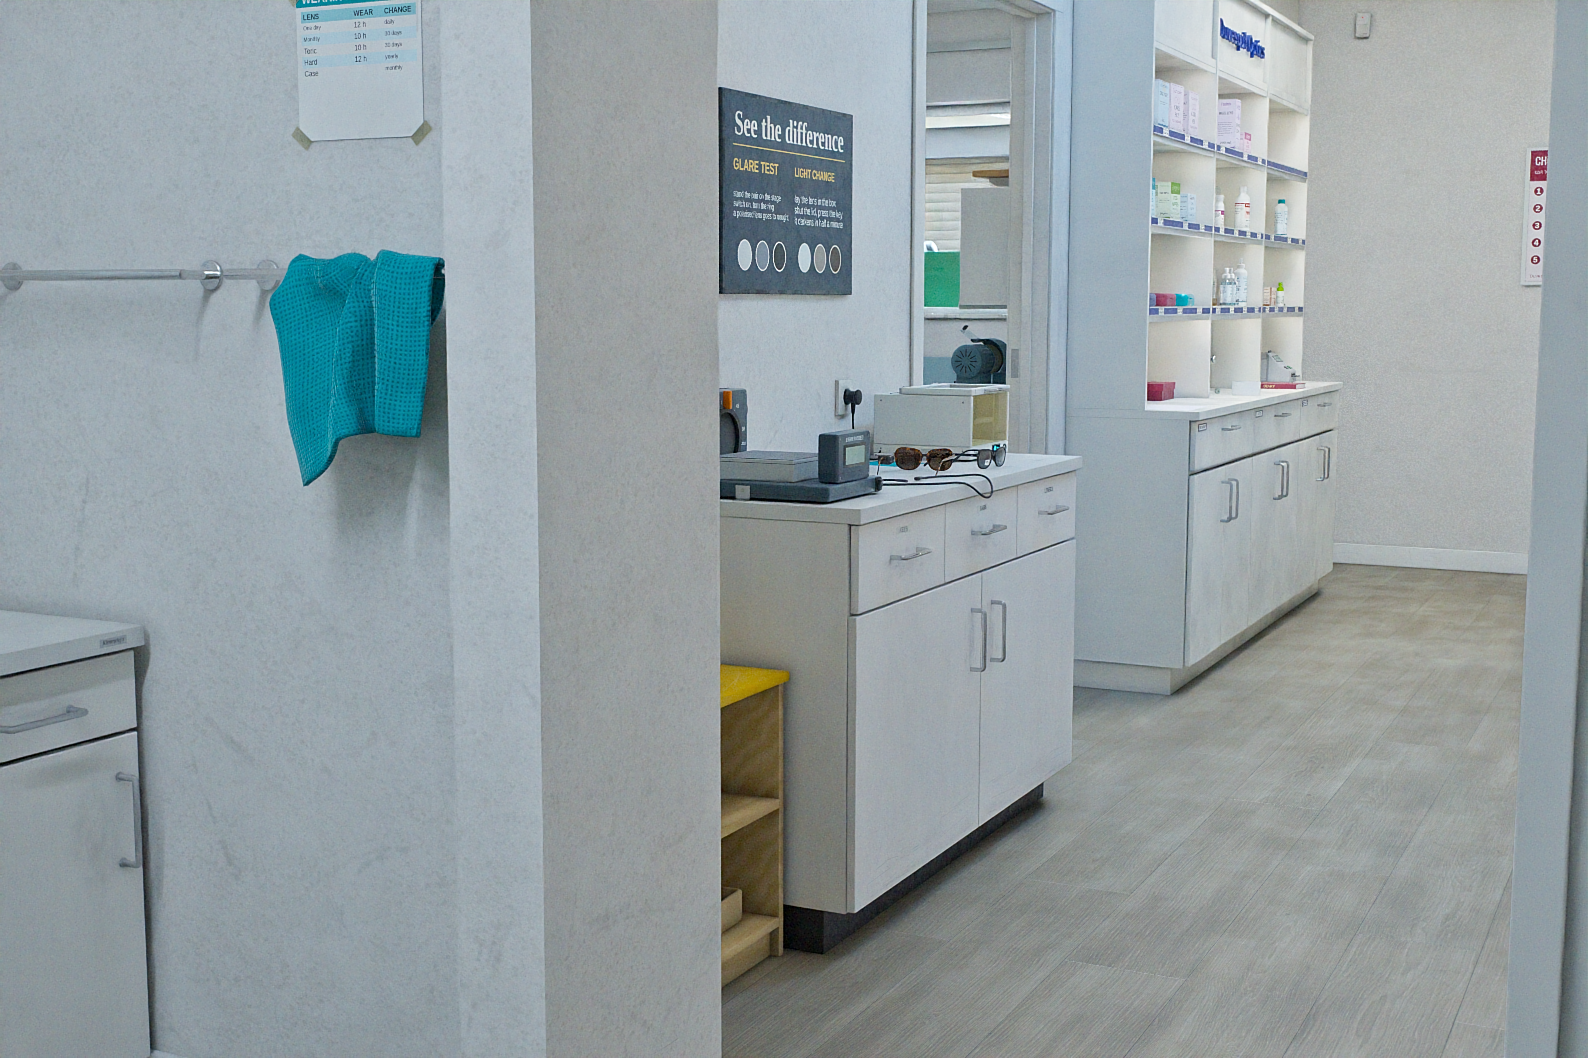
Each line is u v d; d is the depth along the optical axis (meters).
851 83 4.379
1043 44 5.638
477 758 2.148
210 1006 2.794
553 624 2.115
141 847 2.741
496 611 2.114
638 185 2.227
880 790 3.574
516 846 2.137
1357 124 8.656
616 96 2.173
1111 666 5.971
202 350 2.663
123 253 2.710
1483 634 6.984
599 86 2.139
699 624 2.421
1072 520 4.550
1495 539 8.581
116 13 2.667
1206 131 6.434
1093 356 5.879
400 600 2.553
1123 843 4.279
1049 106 5.650
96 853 2.712
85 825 2.690
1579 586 1.622
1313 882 3.995
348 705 2.613
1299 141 7.841
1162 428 5.805
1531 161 8.331
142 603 2.768
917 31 4.682
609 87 2.158
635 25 2.202
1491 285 8.472
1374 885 3.975
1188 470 5.792
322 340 2.463
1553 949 1.664
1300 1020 3.227
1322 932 3.678
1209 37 6.356
